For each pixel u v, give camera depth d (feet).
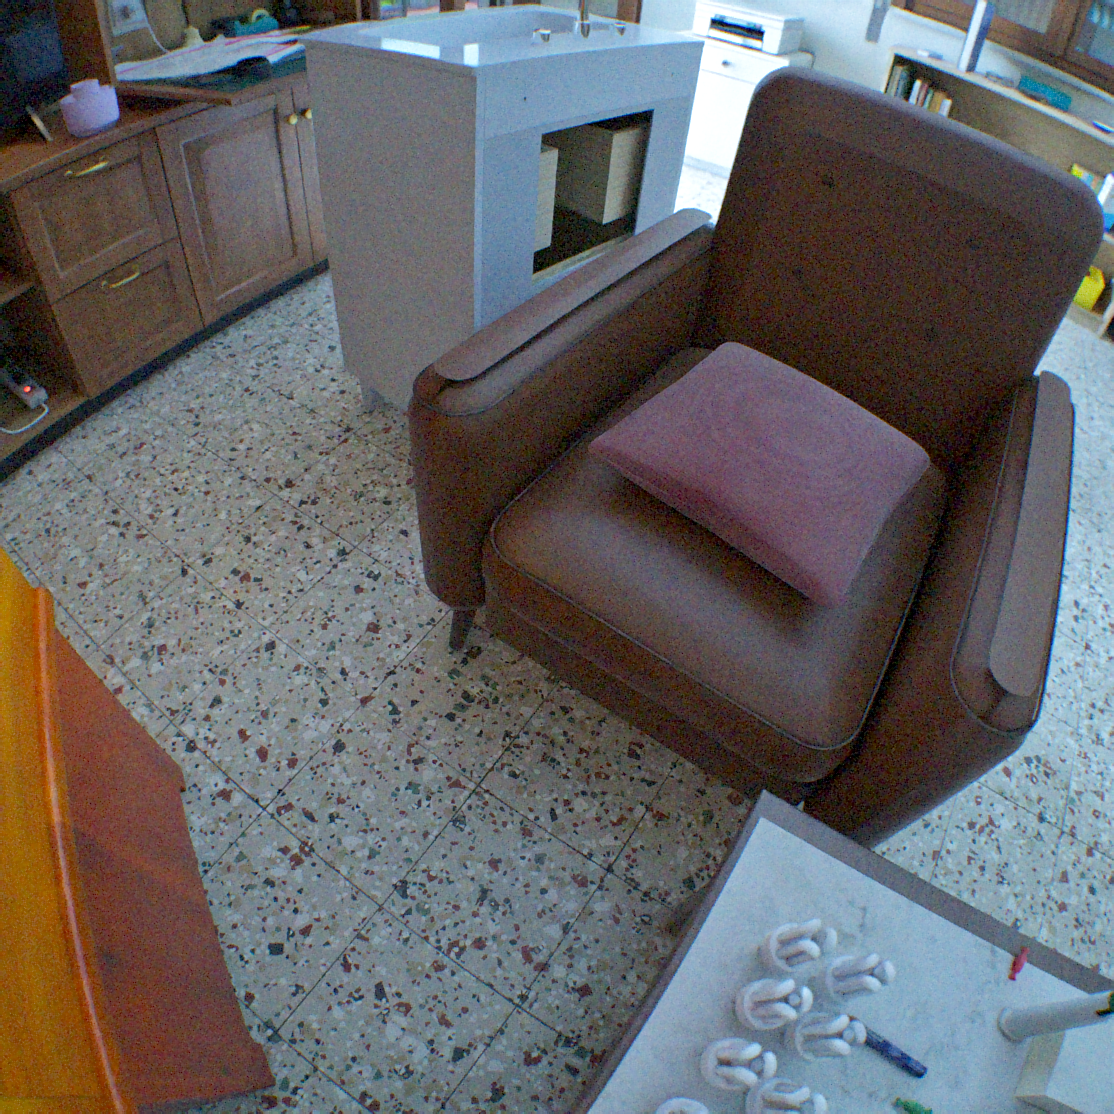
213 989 2.420
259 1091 2.478
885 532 2.904
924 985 1.744
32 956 1.260
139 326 5.042
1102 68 6.064
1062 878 3.228
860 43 7.882
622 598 2.629
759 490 2.512
